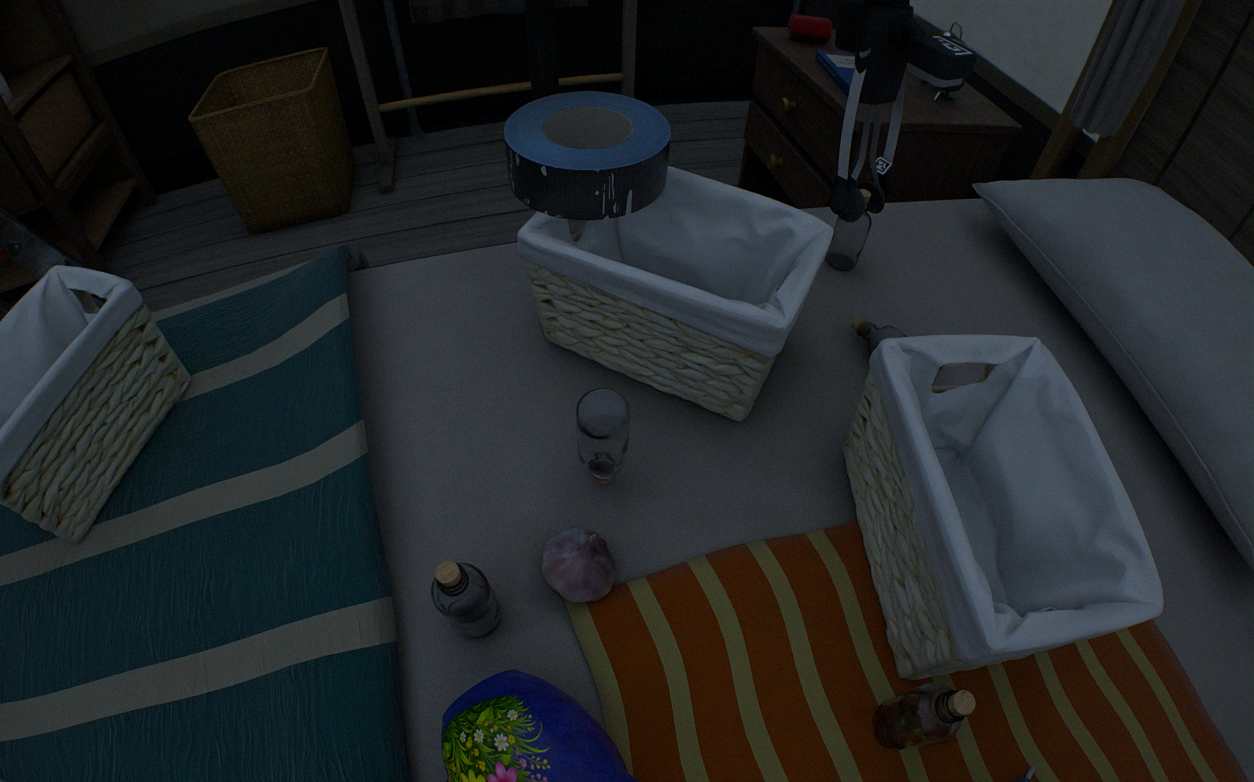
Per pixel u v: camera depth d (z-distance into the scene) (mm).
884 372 398
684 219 546
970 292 654
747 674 404
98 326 416
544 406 547
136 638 395
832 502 490
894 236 713
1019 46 1036
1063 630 276
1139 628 404
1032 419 407
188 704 369
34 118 1140
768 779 359
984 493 457
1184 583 427
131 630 398
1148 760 337
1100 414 546
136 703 364
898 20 446
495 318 613
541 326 606
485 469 507
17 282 1338
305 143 1420
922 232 722
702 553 464
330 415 511
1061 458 378
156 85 1503
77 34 1270
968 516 460
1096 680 382
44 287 455
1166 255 524
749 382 477
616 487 499
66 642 384
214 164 1381
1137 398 523
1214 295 484
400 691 384
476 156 1828
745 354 462
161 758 341
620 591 442
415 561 455
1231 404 419
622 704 391
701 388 515
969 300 645
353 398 509
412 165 1804
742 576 449
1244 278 501
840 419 541
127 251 1593
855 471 475
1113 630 277
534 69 900
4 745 322
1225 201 633
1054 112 1008
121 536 448
